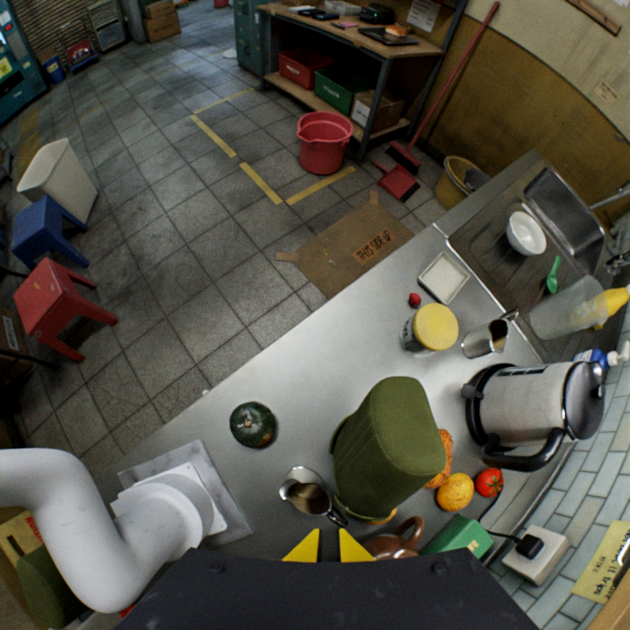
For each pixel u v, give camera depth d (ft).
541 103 3.195
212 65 7.003
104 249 4.625
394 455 0.824
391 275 1.818
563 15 1.639
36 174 3.541
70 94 6.522
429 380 1.628
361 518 1.023
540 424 1.050
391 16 3.809
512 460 1.043
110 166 5.295
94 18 5.687
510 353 1.735
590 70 2.017
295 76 5.764
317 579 0.247
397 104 5.041
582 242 2.713
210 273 4.672
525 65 2.898
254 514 1.304
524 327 1.801
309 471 1.338
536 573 0.731
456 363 1.677
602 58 1.686
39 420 3.471
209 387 4.107
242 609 0.184
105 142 5.568
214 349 4.294
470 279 1.878
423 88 4.926
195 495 1.143
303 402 1.528
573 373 0.961
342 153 5.193
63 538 0.416
